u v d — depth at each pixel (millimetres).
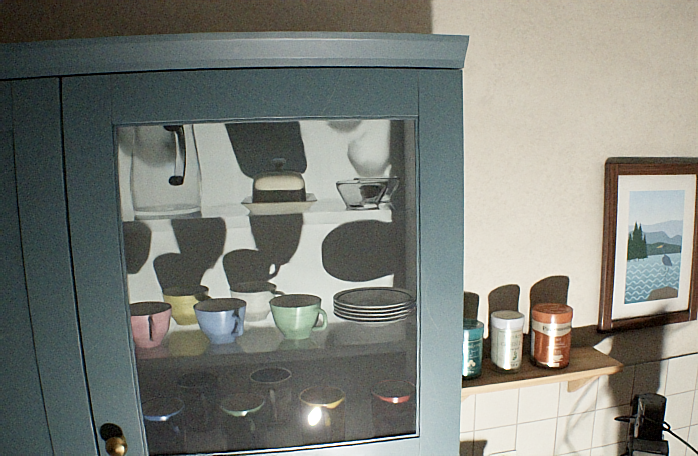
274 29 1075
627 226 1263
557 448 1315
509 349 1145
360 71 810
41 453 802
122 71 749
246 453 859
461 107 844
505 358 1149
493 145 1188
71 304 777
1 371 776
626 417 1146
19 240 759
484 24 1150
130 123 765
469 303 1225
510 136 1192
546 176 1220
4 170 742
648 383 1342
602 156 1240
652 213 1271
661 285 1303
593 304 1286
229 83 779
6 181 745
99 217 769
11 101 725
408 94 827
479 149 1183
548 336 1155
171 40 735
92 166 758
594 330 1296
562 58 1192
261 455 860
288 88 795
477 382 1120
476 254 1213
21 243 760
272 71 787
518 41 1168
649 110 1249
